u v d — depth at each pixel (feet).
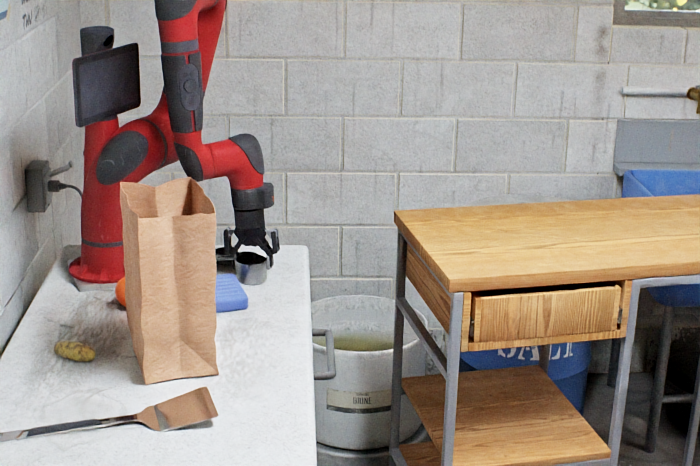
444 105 12.232
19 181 9.059
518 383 9.922
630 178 11.992
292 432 6.494
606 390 13.118
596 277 8.187
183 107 7.980
